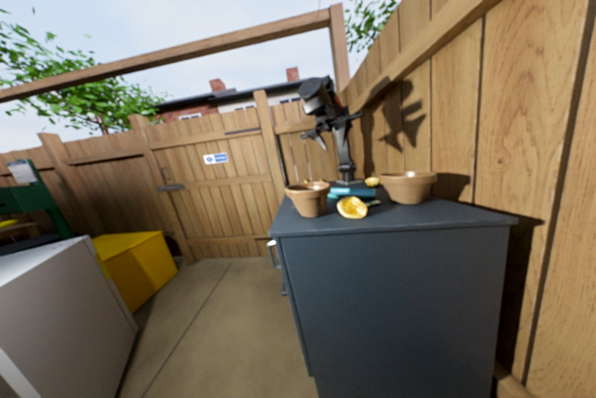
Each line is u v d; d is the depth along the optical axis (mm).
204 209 1181
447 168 365
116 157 1176
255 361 594
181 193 1169
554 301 236
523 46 219
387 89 505
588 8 170
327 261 274
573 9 178
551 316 242
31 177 965
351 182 637
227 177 1098
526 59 218
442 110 351
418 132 429
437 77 348
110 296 667
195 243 1238
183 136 1061
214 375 567
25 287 400
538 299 256
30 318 389
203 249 1273
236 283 1014
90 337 522
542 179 225
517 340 292
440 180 389
